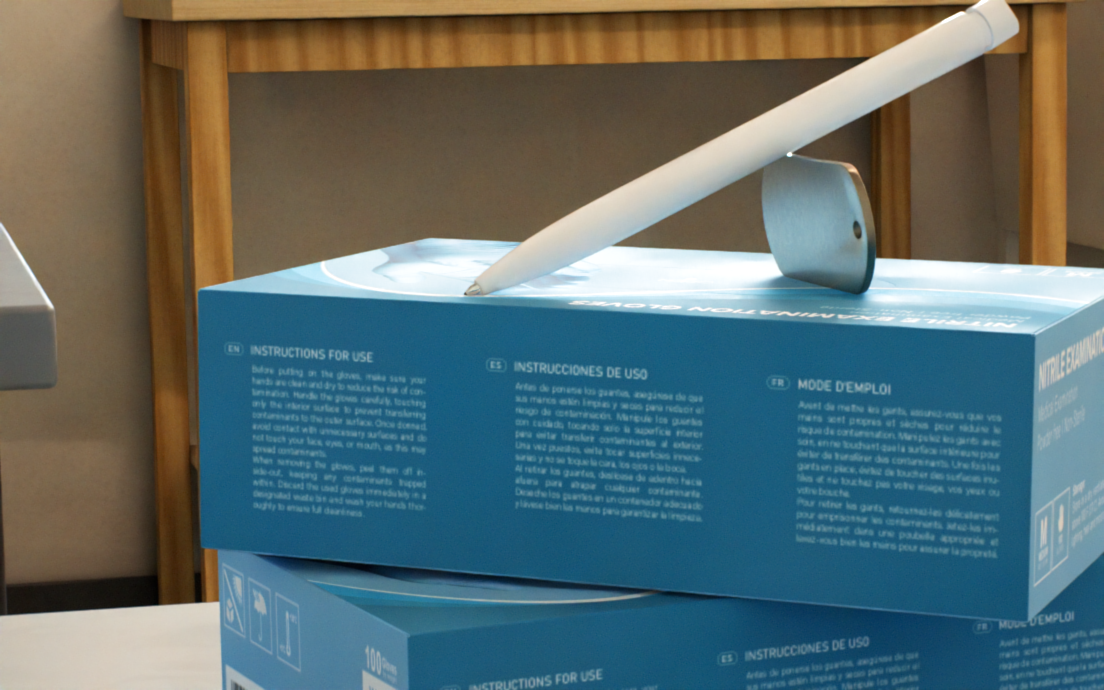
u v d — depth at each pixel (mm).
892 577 572
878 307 595
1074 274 656
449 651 565
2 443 3900
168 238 3842
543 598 592
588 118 4031
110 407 3927
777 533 580
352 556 616
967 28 647
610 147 4042
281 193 3947
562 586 603
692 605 586
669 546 589
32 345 1024
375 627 576
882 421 569
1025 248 3560
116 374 3924
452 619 574
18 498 3913
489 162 4006
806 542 578
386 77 3961
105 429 3929
